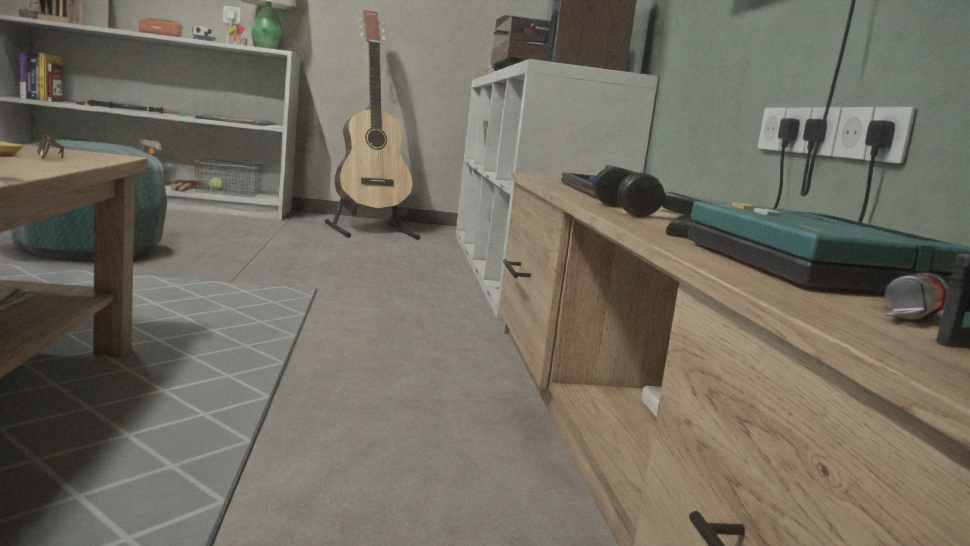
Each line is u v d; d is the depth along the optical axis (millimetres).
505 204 2530
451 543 1028
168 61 3639
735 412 701
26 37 3495
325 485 1144
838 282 731
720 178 1682
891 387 478
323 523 1040
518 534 1071
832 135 1252
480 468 1260
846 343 536
